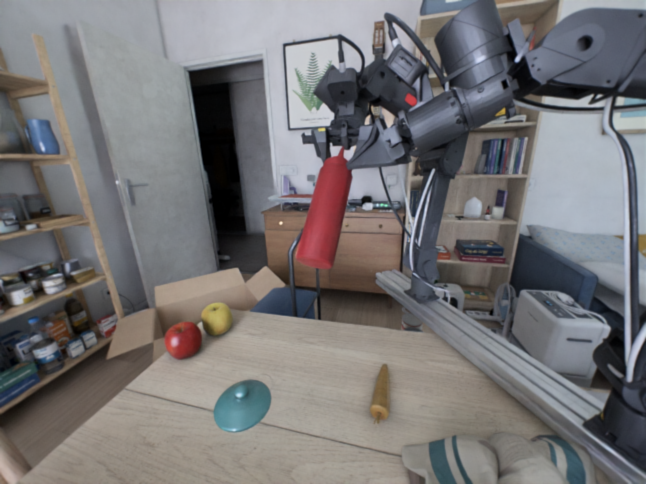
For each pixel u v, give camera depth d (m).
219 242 3.952
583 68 0.230
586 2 1.509
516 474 0.284
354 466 0.353
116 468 0.358
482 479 0.290
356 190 2.189
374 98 0.498
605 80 0.227
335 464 0.356
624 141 0.264
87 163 1.692
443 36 0.270
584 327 1.013
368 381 0.490
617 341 0.322
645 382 0.280
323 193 0.362
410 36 0.272
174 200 2.195
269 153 3.856
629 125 1.619
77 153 1.633
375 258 1.877
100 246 1.469
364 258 1.899
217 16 2.052
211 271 2.710
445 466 0.329
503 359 0.480
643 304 1.090
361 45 1.867
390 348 0.575
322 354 0.564
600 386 1.266
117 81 1.686
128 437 0.401
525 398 0.424
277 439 0.392
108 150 1.682
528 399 0.422
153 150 1.975
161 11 2.150
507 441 0.327
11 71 1.320
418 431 0.395
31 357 1.281
